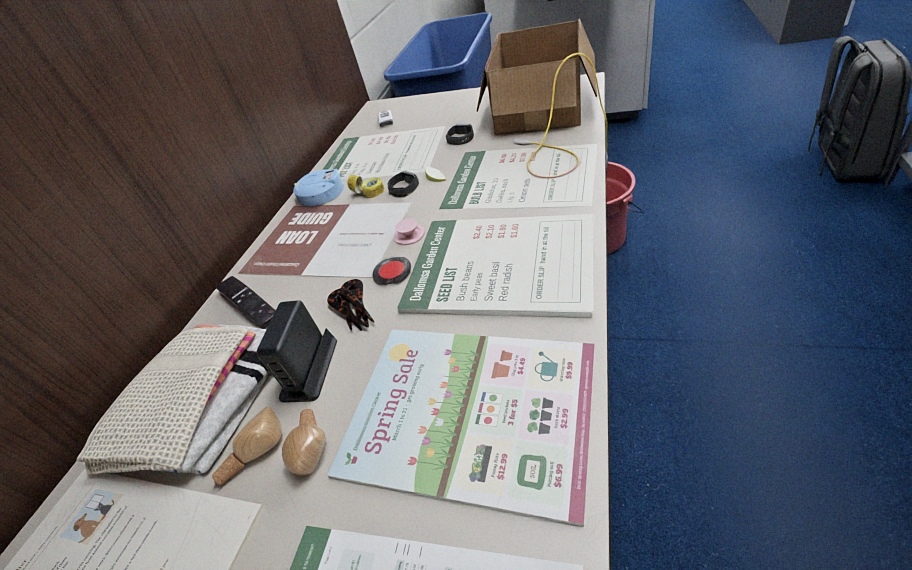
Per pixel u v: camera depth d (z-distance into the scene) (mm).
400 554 449
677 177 2039
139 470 591
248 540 496
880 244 1542
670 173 2071
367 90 1466
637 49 2215
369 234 871
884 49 1608
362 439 550
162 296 781
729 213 1803
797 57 2620
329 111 1261
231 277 832
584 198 815
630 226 1867
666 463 1178
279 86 1064
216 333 670
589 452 489
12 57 580
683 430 1230
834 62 1723
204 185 863
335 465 532
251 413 621
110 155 697
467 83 1484
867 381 1224
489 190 898
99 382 683
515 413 533
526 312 641
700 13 3435
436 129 1150
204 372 606
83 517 552
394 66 1555
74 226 650
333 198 999
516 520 455
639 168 2149
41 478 613
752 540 1023
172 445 545
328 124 1257
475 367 592
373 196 970
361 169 1076
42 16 611
